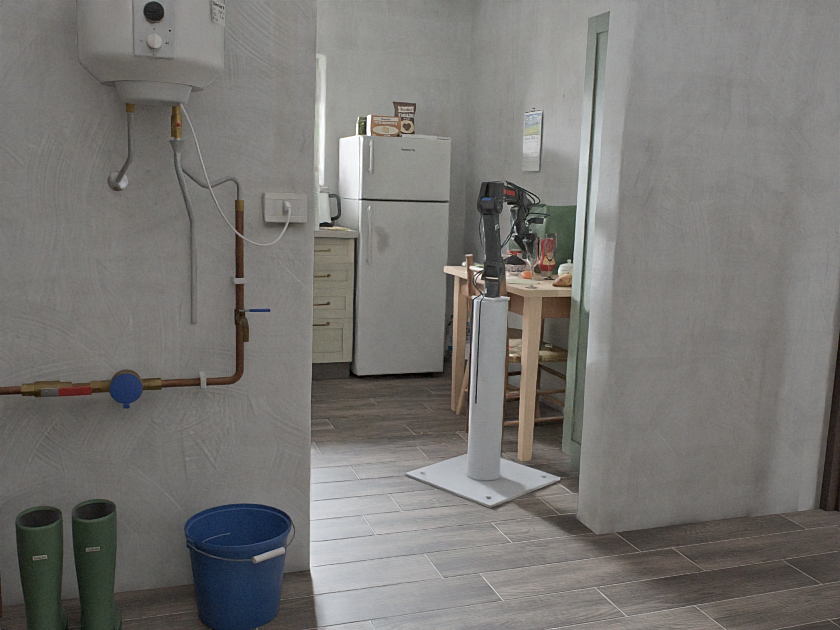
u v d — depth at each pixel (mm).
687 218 2736
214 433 2340
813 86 2808
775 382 2958
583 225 3289
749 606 2360
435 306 4964
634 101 2599
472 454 3280
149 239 2200
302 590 2373
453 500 3092
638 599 2382
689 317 2803
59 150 2096
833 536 2867
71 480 2234
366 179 4703
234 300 2298
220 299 2286
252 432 2376
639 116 2612
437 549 2671
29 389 2097
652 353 2778
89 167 2124
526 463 3535
